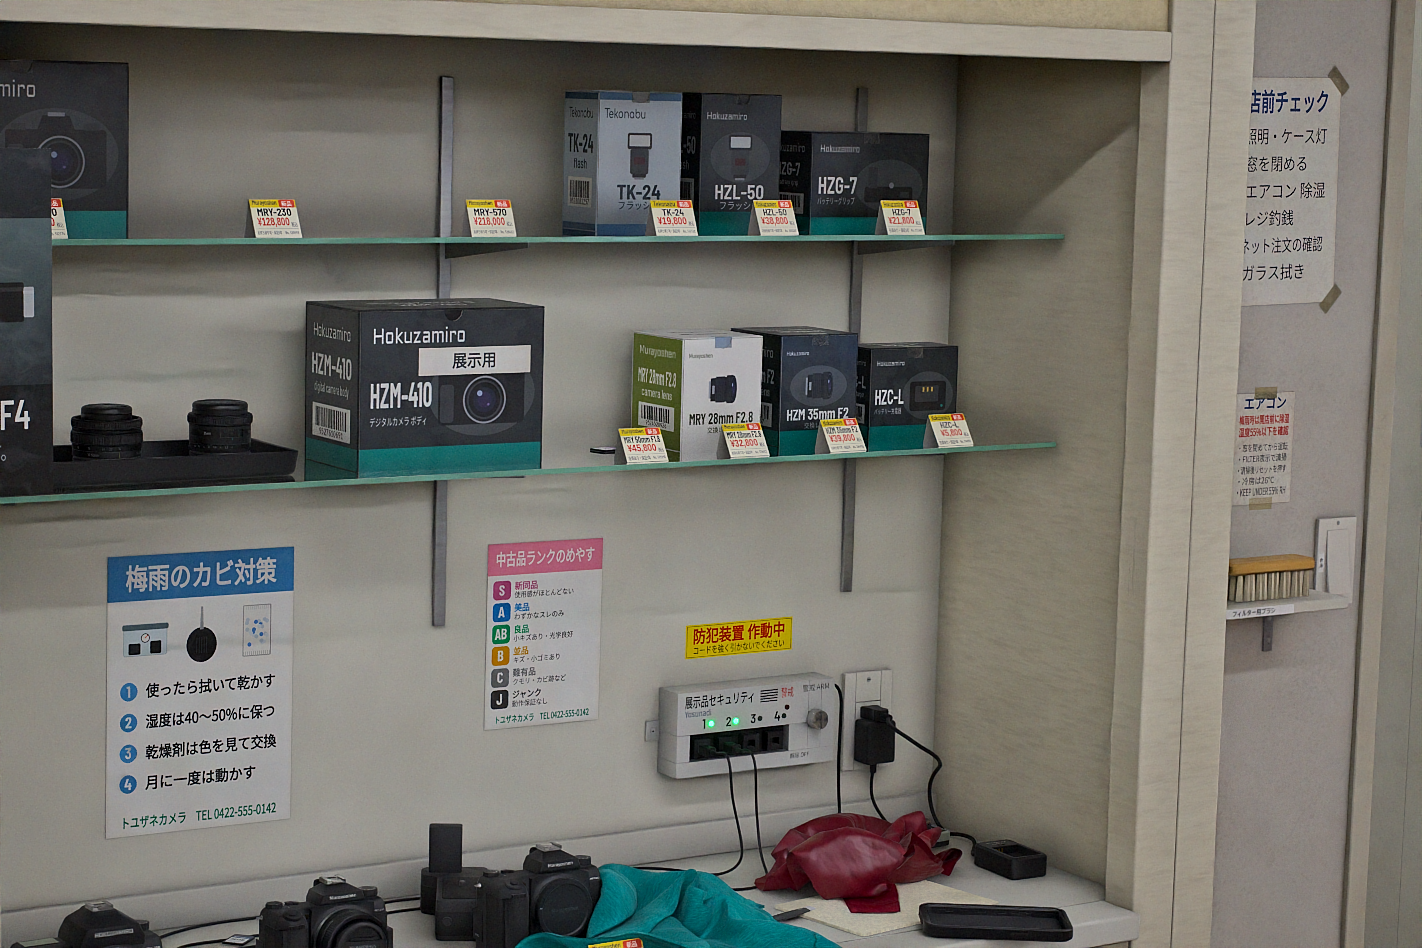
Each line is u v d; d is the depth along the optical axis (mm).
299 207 3171
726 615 3529
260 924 2989
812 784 3627
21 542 3050
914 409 3485
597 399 3398
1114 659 3422
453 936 3158
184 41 3079
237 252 3139
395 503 3275
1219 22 3262
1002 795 3608
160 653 3146
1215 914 4056
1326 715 4124
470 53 3258
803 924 3260
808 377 3371
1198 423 3316
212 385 3142
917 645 3688
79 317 3055
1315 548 4071
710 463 3227
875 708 3630
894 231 3338
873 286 3586
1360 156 4031
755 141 3318
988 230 3570
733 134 3302
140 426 2959
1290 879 4125
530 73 3301
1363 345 4076
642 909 3185
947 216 3633
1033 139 3500
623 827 3487
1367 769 4165
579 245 3361
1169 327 3277
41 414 2591
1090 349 3432
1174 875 3381
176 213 3097
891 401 3466
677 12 2891
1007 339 3559
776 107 3326
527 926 3097
